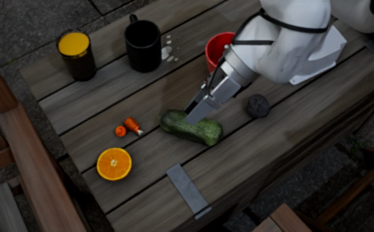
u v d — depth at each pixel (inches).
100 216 56.11
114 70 41.24
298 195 57.87
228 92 30.45
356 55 42.55
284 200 57.52
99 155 37.29
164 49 42.43
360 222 56.37
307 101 40.09
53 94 39.95
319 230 51.54
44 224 30.71
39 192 31.76
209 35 43.33
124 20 43.99
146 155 37.37
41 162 32.81
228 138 38.24
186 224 39.36
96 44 42.58
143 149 37.61
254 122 39.00
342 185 58.61
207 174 36.68
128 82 40.67
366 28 31.69
